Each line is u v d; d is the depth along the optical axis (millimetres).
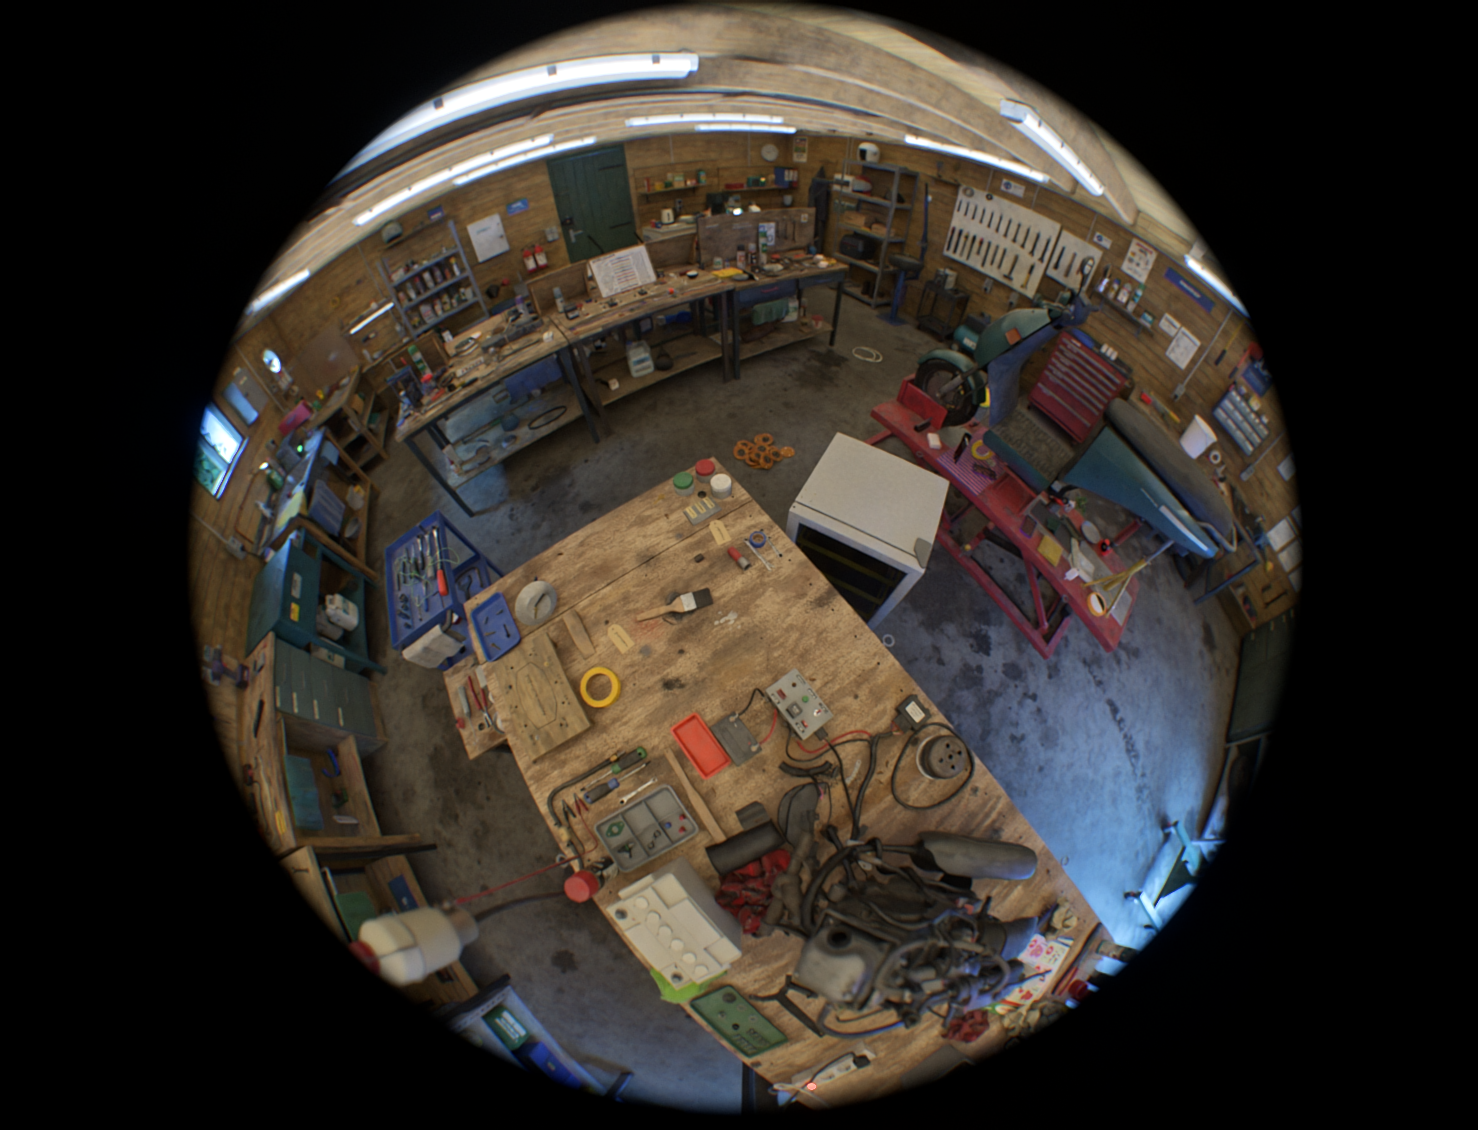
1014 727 1568
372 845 882
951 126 1163
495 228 2374
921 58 411
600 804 775
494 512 2301
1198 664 1553
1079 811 1264
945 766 740
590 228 3095
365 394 2691
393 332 2494
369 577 2038
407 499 2417
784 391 2869
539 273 3183
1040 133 385
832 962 301
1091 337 2160
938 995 240
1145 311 1489
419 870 1111
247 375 940
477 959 893
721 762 837
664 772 824
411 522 2289
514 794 1432
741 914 595
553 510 2292
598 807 771
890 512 1202
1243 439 1166
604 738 862
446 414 1670
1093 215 1382
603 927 1124
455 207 1980
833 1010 472
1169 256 1027
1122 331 1842
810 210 2327
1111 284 1672
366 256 1683
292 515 1244
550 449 2591
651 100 933
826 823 754
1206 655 1573
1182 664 1583
